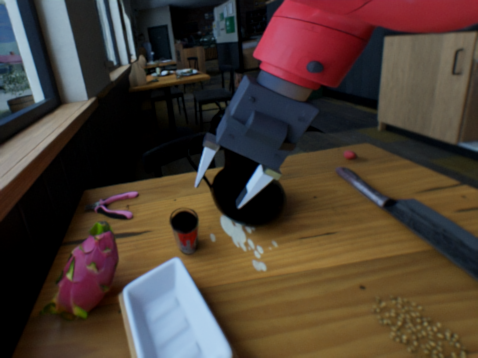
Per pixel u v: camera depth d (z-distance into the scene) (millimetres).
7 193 347
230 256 334
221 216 411
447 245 290
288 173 499
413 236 319
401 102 1691
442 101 1449
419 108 1582
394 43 1672
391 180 429
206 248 353
